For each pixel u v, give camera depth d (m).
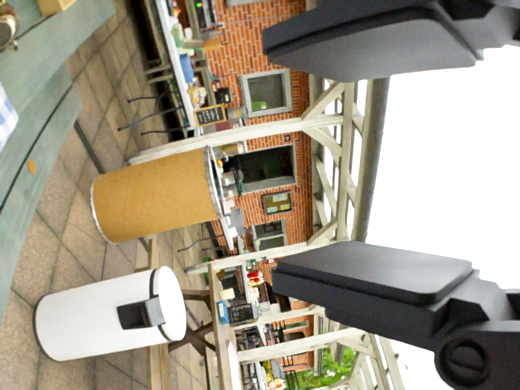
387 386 4.030
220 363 2.052
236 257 4.616
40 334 1.306
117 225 2.210
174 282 1.569
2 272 0.698
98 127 2.331
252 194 6.852
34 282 1.372
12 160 0.763
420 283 0.058
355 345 4.349
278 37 0.057
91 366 1.761
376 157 2.971
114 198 2.125
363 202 3.637
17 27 0.314
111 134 2.605
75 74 1.904
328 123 3.050
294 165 6.446
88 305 1.336
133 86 3.318
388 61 0.062
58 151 1.046
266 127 2.965
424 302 0.054
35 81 0.492
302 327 12.942
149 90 4.012
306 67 0.068
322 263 0.073
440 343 0.054
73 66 1.861
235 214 4.449
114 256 2.409
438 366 0.056
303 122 2.992
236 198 6.848
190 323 4.333
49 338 1.314
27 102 0.472
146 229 2.319
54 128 1.014
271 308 7.491
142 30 3.617
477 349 0.051
